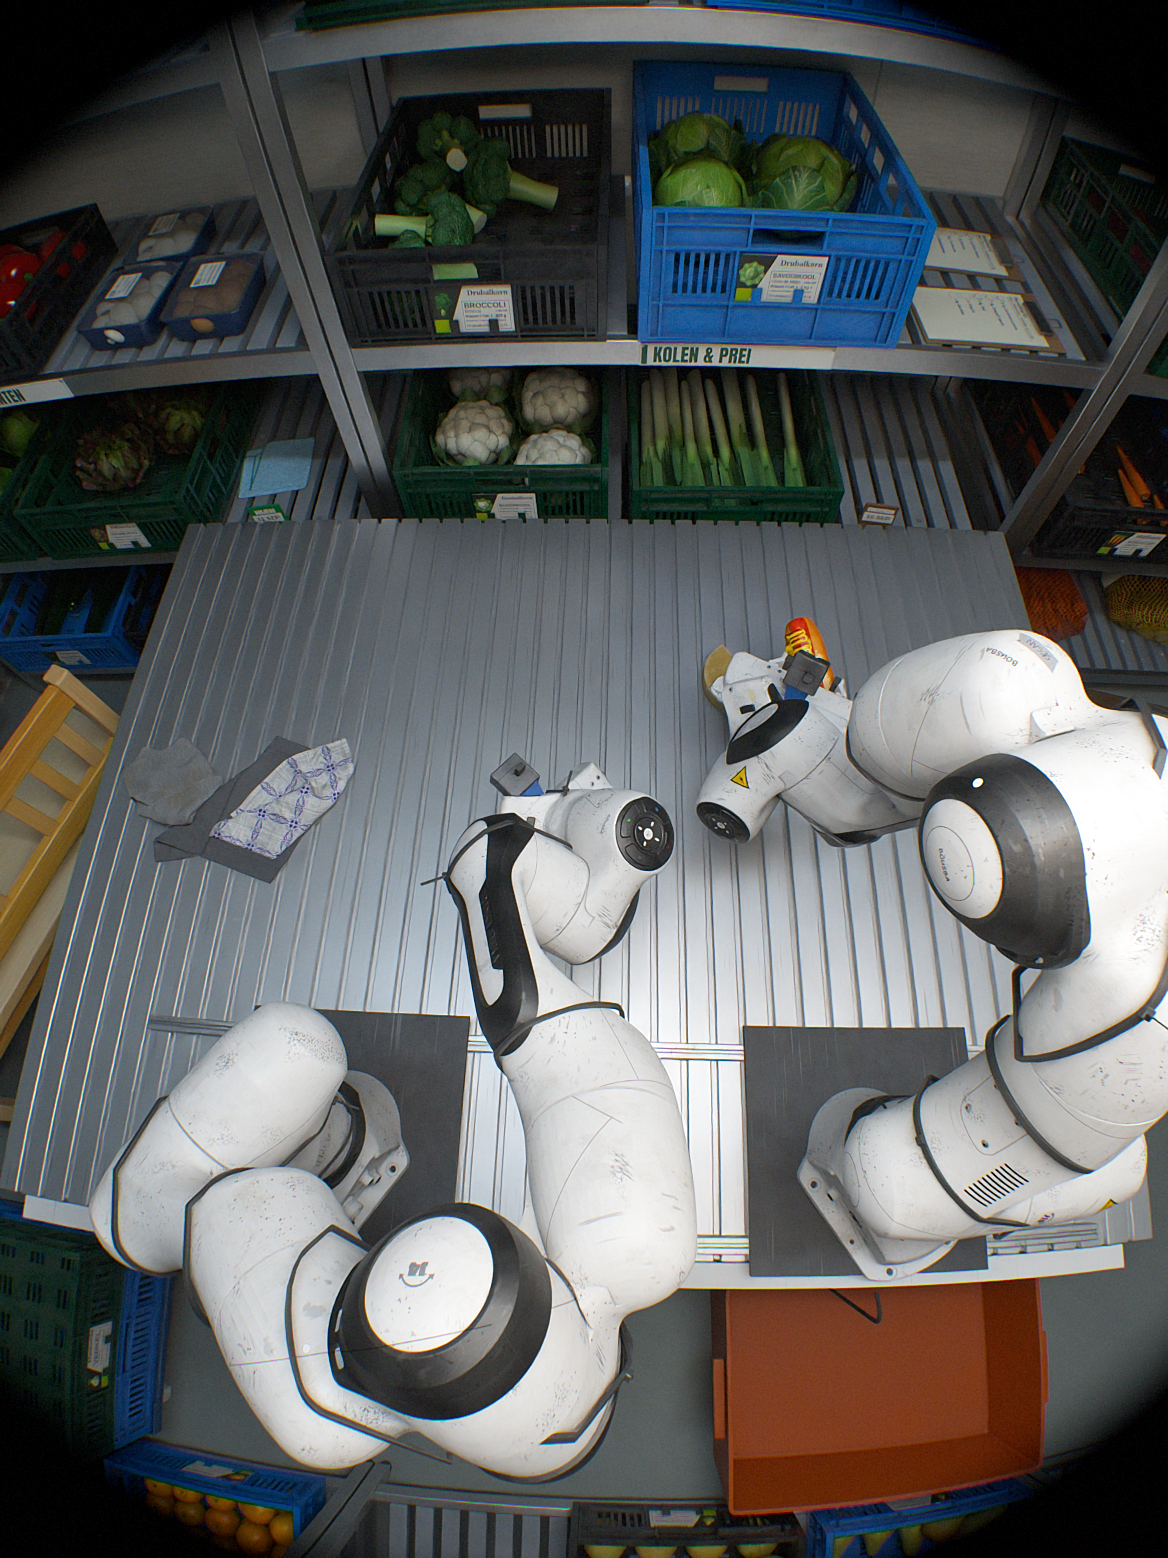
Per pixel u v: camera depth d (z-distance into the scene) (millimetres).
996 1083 453
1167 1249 1415
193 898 1049
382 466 1321
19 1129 914
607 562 1301
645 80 1161
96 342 1118
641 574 1273
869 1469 1201
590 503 1391
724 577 1266
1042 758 384
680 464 1517
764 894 1043
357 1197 847
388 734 1154
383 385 1740
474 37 713
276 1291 400
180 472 1614
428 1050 930
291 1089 567
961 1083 515
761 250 934
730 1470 1118
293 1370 355
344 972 1012
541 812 785
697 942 1005
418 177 1138
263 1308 392
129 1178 521
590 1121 449
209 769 1125
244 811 1098
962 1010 956
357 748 1158
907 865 1043
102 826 1101
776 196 1085
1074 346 1082
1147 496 1493
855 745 577
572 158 1296
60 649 1853
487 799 1103
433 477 1330
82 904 1052
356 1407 355
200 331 1101
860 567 1268
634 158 1182
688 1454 1312
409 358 1121
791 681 887
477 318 1047
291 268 975
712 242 934
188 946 1020
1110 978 371
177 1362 1388
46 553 1548
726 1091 925
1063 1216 518
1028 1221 517
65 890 1427
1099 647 1896
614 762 1123
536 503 1394
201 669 1216
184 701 1196
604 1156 429
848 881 1035
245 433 1635
